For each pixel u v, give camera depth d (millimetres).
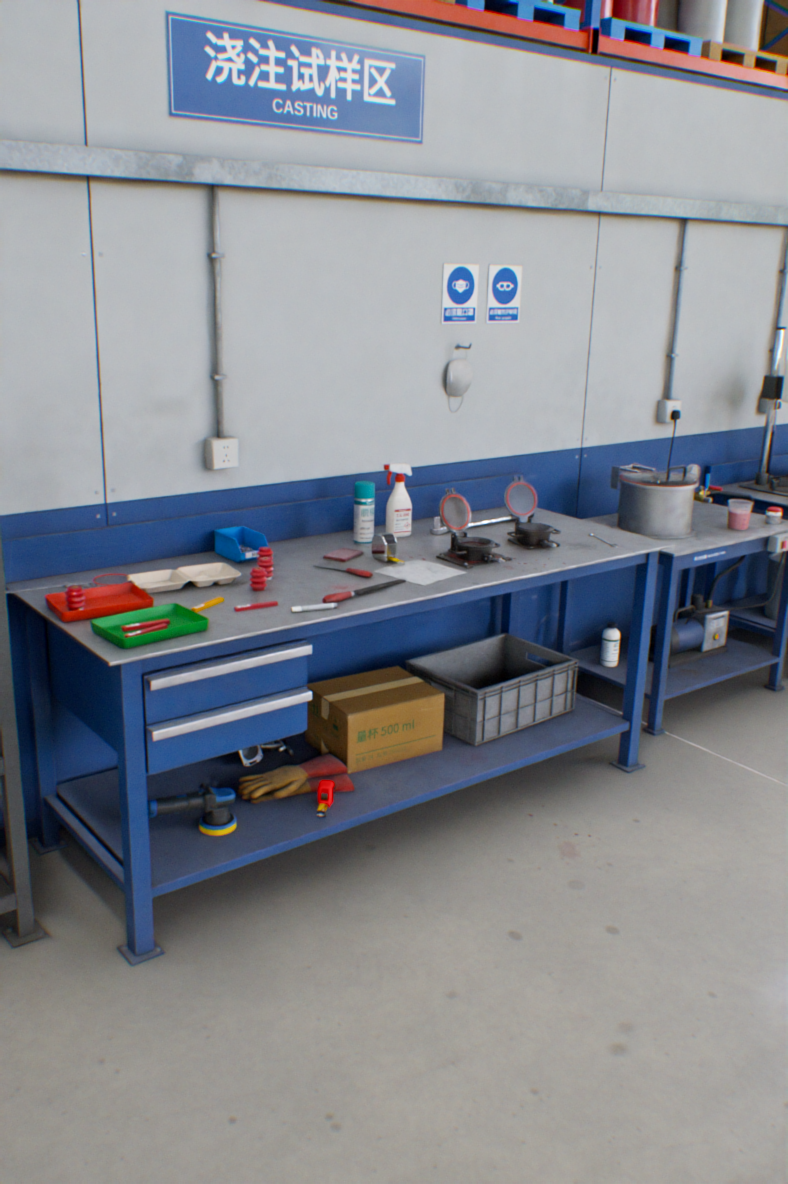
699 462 4816
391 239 3513
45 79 2747
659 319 4412
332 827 3024
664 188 4237
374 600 2919
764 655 4537
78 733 3269
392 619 3931
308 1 3126
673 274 4395
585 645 4648
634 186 4133
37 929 2810
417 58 3398
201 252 3123
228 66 3029
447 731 3633
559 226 3948
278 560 3280
